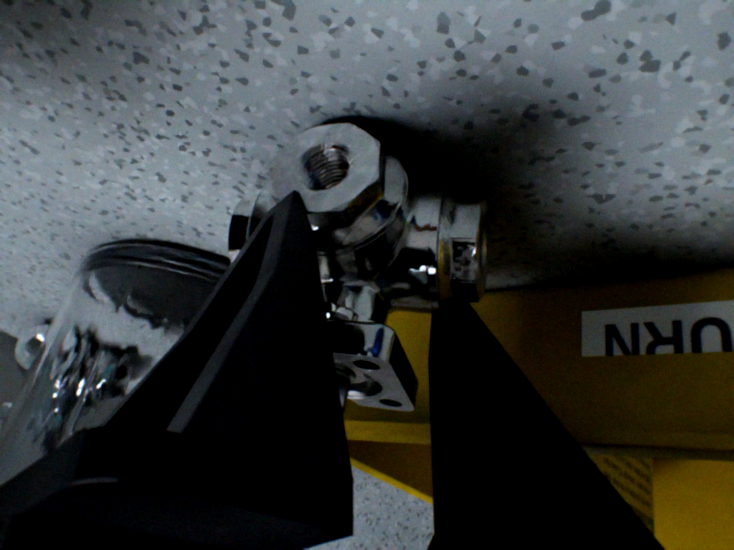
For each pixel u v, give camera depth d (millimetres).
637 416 150
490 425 139
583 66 117
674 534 264
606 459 220
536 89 124
